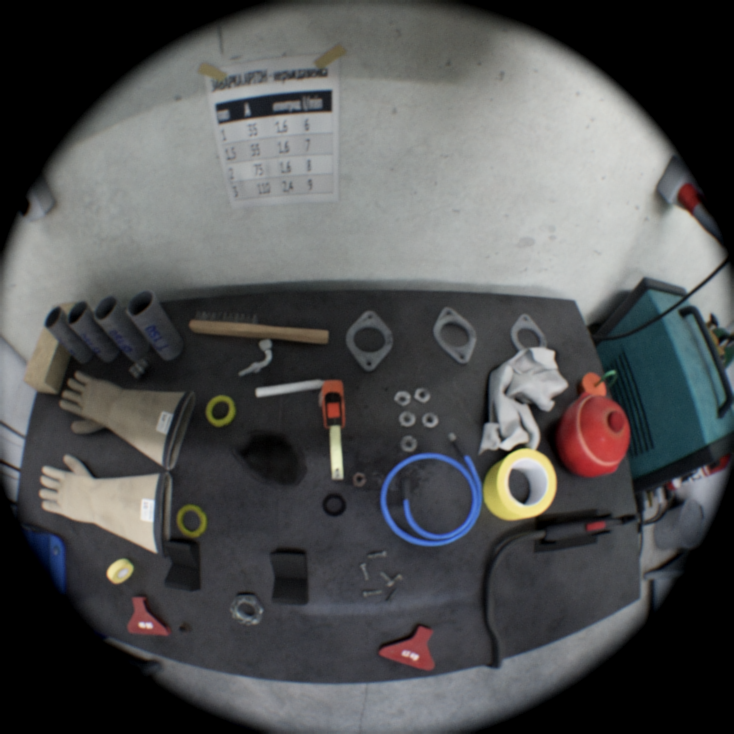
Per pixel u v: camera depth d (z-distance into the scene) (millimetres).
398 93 392
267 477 517
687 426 495
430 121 438
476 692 876
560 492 516
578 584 426
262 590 426
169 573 398
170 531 456
